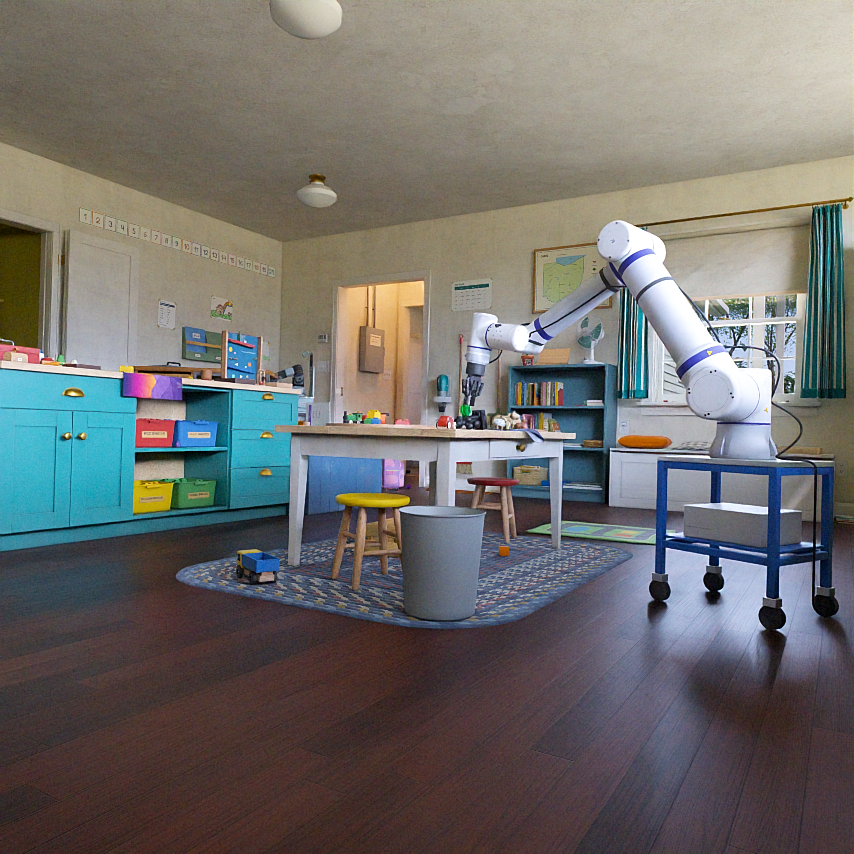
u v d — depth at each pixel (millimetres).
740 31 3544
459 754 1176
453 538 1965
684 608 2222
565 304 2639
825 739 1272
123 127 4881
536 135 4840
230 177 5808
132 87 4297
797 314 5265
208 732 1236
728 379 2027
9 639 1733
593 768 1139
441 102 4390
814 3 3302
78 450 3112
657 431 5690
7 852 878
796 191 5216
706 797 1056
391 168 5518
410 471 9353
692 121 4565
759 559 2026
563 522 4243
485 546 3306
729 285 5403
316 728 1264
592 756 1181
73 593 2215
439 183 5824
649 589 2341
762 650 1800
